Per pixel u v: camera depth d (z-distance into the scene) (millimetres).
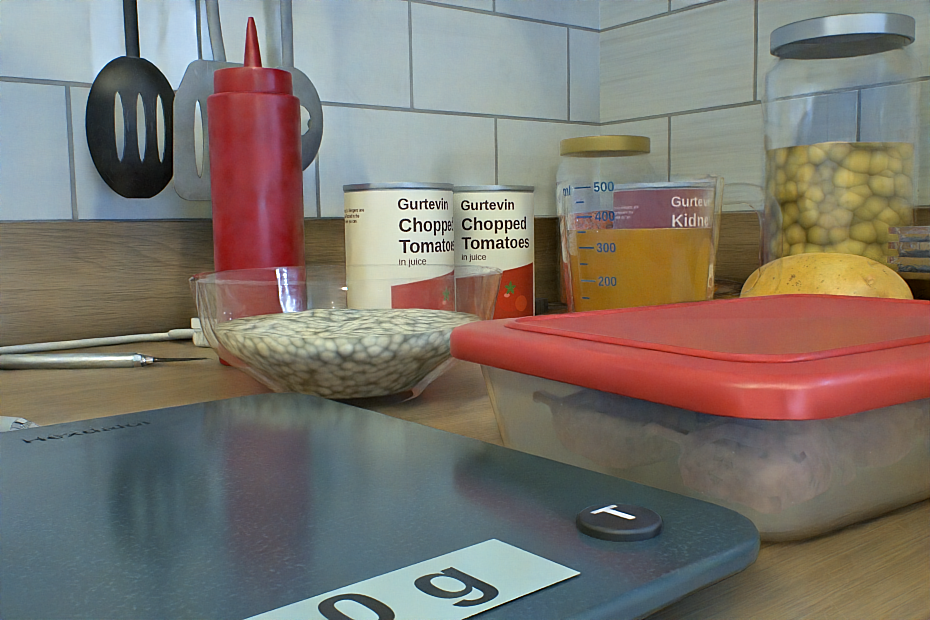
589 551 173
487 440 337
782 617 183
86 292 640
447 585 157
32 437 276
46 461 248
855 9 723
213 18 638
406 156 815
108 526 192
